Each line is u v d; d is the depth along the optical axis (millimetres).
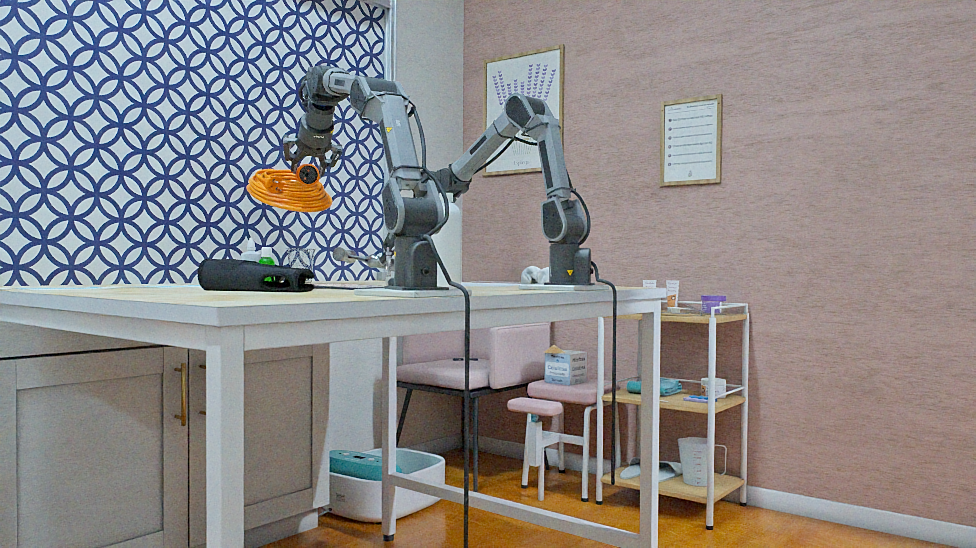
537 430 2759
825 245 2609
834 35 2582
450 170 1811
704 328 2879
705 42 2861
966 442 2363
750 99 2760
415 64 3332
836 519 2592
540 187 3329
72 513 1856
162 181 1831
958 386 2374
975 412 2347
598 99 3146
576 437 2846
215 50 1932
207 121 1919
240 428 937
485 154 1768
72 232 1675
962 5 2354
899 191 2468
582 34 3188
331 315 1031
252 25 2014
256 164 2032
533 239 3356
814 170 2628
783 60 2687
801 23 2648
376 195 2367
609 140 3117
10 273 1582
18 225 1591
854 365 2558
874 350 2519
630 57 3053
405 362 3211
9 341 1731
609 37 3110
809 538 2440
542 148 1623
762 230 2740
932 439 2420
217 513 922
